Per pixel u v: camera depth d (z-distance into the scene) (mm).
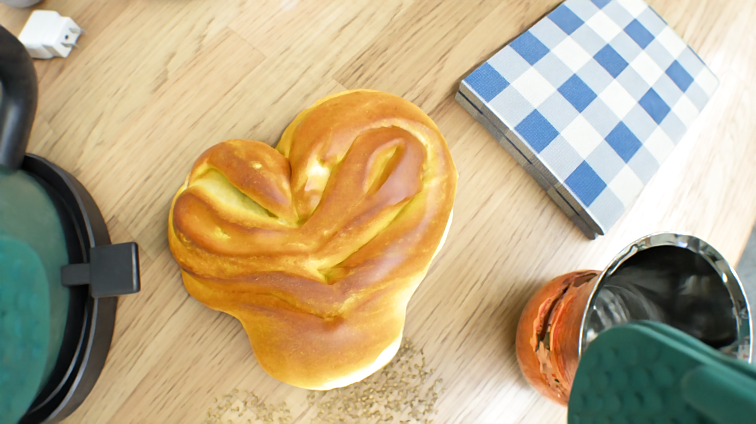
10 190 171
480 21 275
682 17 287
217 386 218
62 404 190
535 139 234
